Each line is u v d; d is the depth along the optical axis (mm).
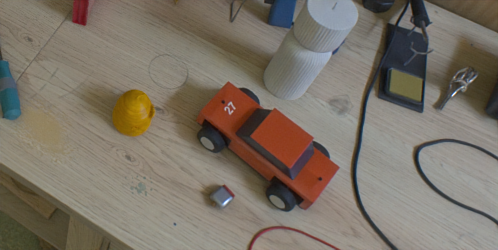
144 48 1045
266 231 869
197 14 1090
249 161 903
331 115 981
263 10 1099
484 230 881
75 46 1043
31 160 923
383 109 990
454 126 976
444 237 874
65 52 1035
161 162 927
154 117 970
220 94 939
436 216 891
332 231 874
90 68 1019
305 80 941
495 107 965
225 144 928
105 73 1014
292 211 889
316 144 907
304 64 906
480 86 1020
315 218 884
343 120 977
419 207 898
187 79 1012
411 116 984
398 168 932
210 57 1038
